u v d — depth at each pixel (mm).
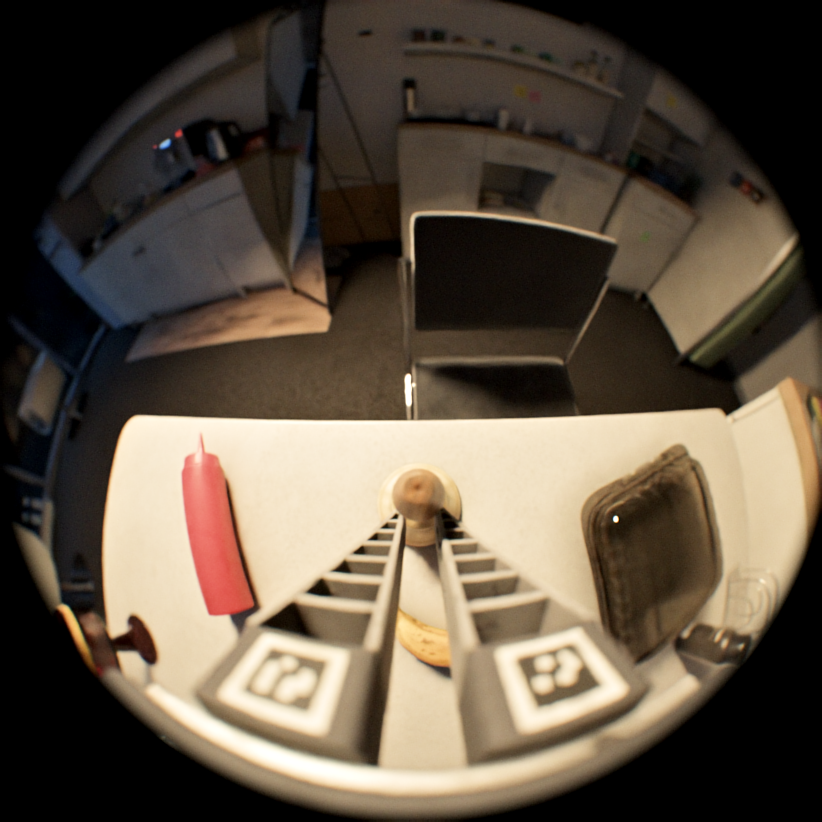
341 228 1554
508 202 1235
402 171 932
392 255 1585
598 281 426
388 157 1120
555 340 1247
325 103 735
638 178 673
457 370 627
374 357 1201
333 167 1148
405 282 464
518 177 1180
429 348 1219
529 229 354
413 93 690
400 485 95
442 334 1257
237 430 265
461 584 60
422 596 193
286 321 1333
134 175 623
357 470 247
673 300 1120
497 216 347
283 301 1415
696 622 111
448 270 429
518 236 365
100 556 624
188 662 124
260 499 231
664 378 1145
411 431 264
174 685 95
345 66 531
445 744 104
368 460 251
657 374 1158
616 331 1298
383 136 985
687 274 934
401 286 471
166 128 469
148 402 1120
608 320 1338
